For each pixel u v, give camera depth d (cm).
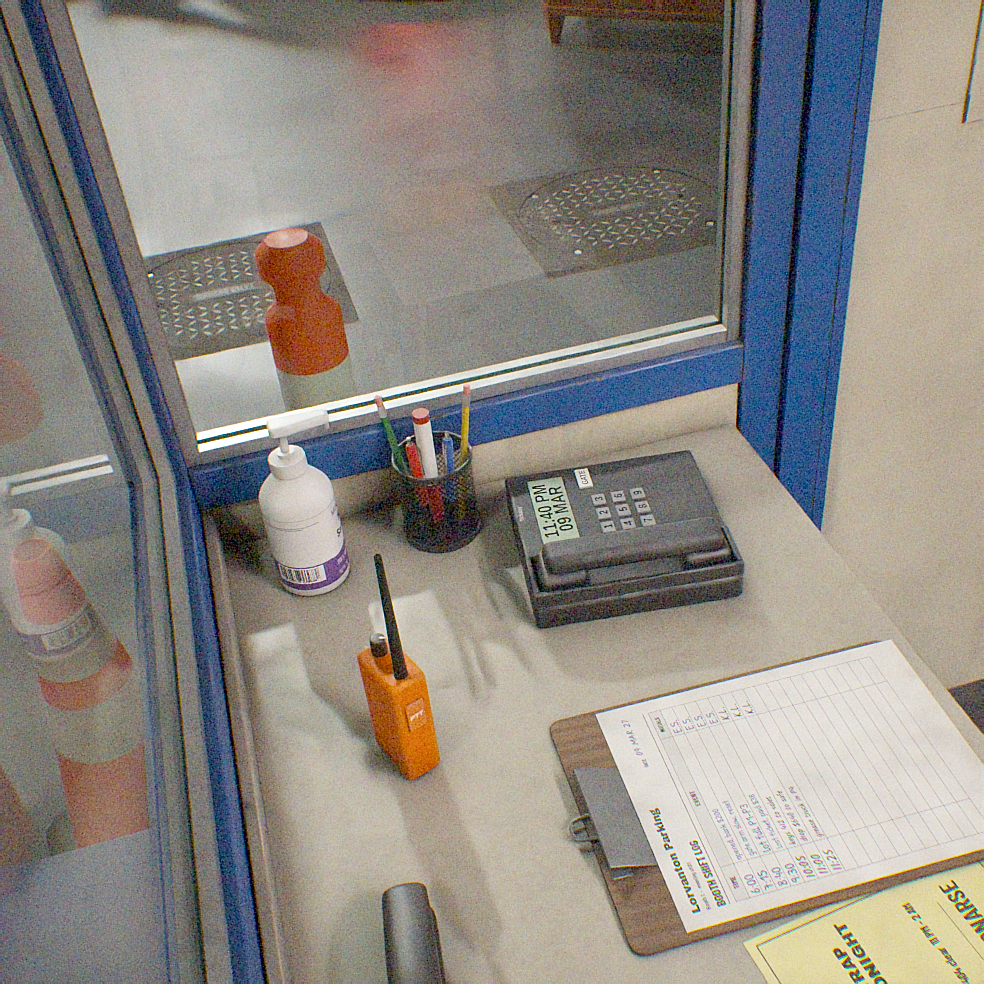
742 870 88.2
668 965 83.3
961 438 148.2
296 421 107.6
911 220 125.9
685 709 100.9
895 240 126.9
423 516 117.5
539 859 91.0
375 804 96.5
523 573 116.8
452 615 113.0
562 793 95.7
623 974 83.1
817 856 88.6
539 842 92.2
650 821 92.3
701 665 105.2
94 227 100.5
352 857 92.7
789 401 133.1
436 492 115.3
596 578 110.9
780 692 101.4
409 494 116.5
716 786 94.4
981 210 127.7
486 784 97.1
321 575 115.2
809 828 90.5
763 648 106.1
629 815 92.6
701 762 96.4
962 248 130.1
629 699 102.8
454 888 89.7
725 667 104.8
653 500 117.3
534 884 89.4
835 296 126.1
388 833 94.1
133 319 106.5
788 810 92.0
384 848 93.1
